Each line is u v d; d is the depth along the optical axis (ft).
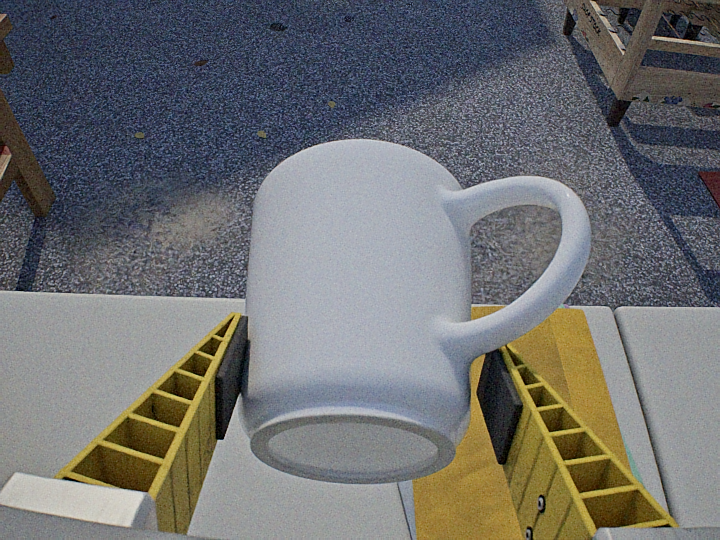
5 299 1.739
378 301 0.473
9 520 0.194
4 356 1.608
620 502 0.326
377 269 0.490
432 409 0.452
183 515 0.345
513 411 0.423
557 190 0.498
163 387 0.389
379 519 1.366
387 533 1.345
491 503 1.369
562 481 0.332
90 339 1.661
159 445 0.346
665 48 5.602
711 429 1.527
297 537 1.332
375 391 0.435
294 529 1.344
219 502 1.378
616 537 0.267
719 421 1.543
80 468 0.300
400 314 0.471
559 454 0.353
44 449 1.436
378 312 0.467
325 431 0.475
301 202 0.551
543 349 1.662
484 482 1.403
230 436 1.491
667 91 5.829
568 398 1.563
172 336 1.680
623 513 0.332
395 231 0.518
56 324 1.688
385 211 0.529
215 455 1.455
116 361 1.618
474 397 1.555
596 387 1.599
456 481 1.404
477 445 1.467
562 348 1.677
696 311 1.795
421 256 0.515
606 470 0.356
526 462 0.397
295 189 0.567
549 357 1.646
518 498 0.403
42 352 1.624
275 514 1.365
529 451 0.394
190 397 0.406
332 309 0.469
